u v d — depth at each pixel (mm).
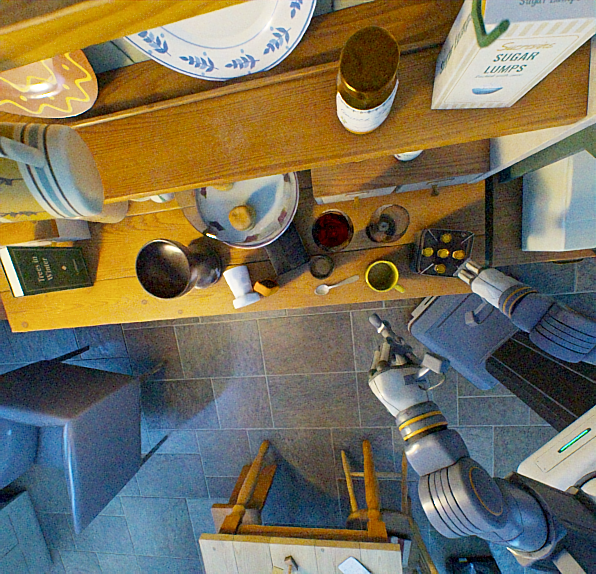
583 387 890
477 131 361
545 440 1669
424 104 364
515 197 754
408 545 1406
